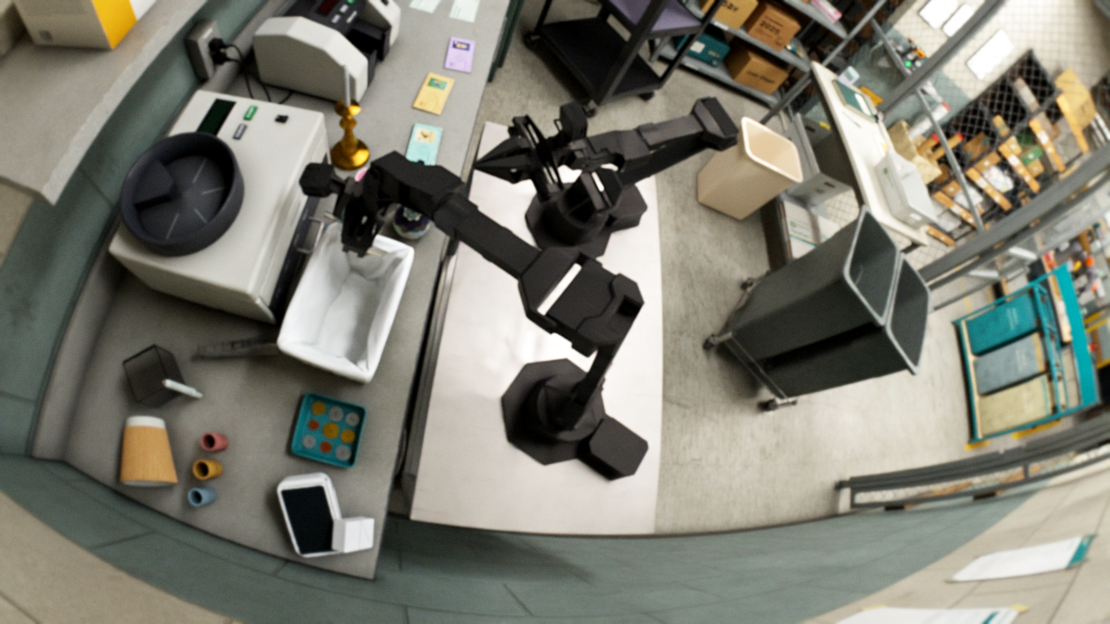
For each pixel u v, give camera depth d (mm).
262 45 860
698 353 1961
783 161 2214
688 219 2338
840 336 1467
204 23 742
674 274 2139
